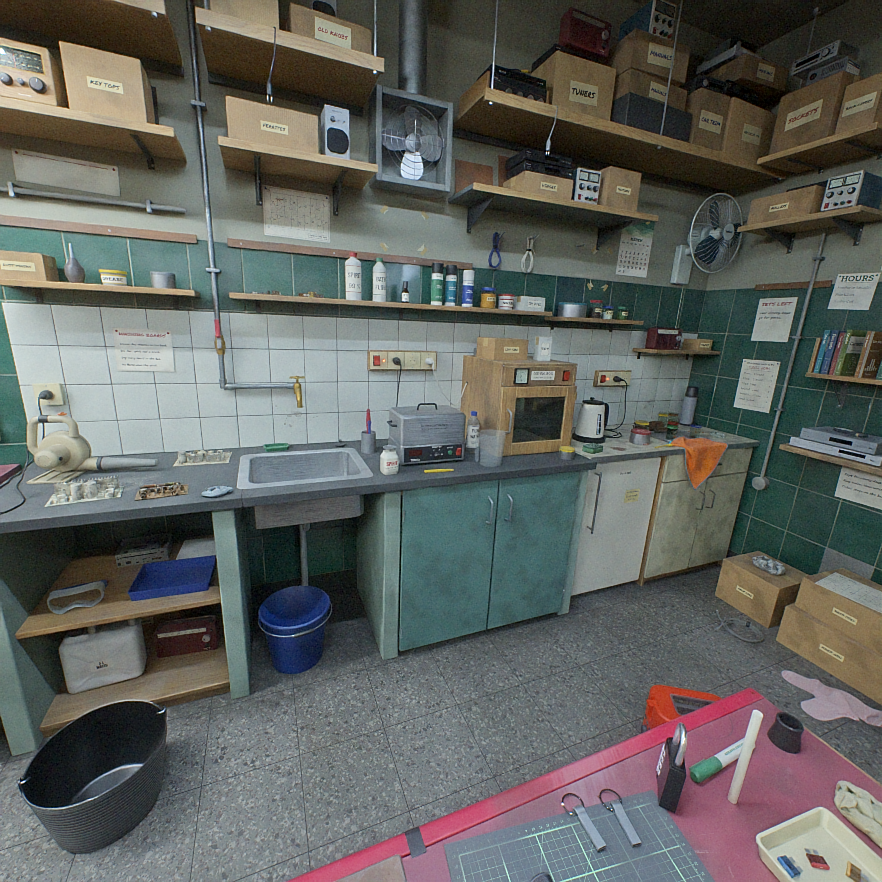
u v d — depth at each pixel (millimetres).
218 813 1306
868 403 2110
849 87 1879
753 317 2576
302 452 1969
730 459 2538
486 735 1592
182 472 1667
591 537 2308
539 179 1934
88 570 1732
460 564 1913
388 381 2187
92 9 1289
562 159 1965
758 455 2597
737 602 2386
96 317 1677
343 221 1919
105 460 1607
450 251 2135
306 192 1835
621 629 2188
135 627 1676
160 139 1452
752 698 761
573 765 631
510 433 2026
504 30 1963
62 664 1573
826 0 2089
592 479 2200
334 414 2126
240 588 1587
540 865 509
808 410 2344
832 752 668
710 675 1919
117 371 1748
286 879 1161
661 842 537
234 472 1692
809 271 2302
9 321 1585
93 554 1845
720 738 683
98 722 1378
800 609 2085
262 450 1979
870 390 2100
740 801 592
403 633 1894
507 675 1869
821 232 2243
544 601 2175
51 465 1494
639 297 2648
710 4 2148
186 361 1830
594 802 582
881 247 2032
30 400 1668
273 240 1837
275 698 1705
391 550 1784
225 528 1508
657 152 2133
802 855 531
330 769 1448
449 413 1865
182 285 1758
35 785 1204
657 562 2533
